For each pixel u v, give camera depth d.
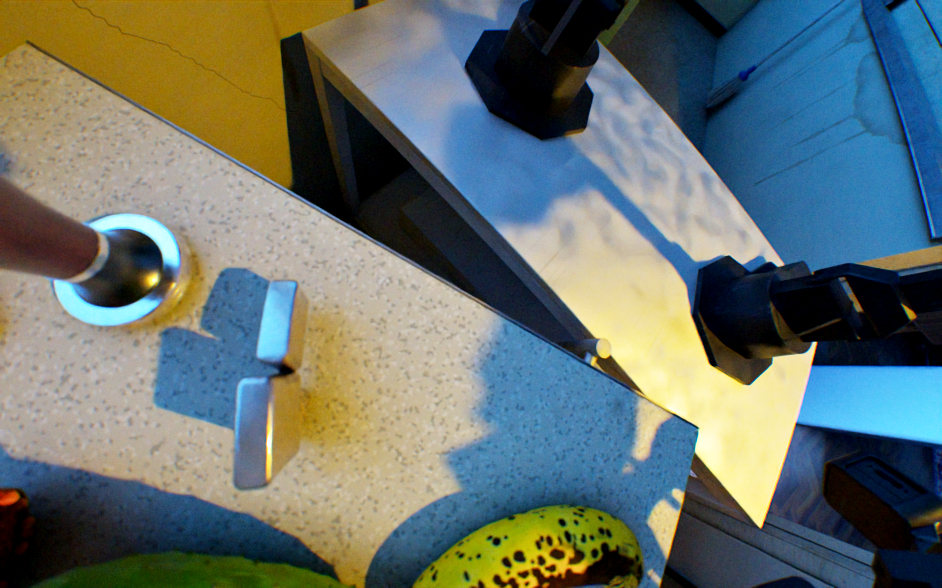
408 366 0.159
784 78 1.358
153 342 0.126
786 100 1.287
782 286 0.358
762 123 1.374
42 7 0.160
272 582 0.089
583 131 0.424
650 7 1.993
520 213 0.359
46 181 0.124
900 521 0.124
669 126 0.496
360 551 0.133
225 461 0.126
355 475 0.141
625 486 0.181
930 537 0.114
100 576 0.071
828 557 0.587
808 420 1.400
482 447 0.161
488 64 0.388
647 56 1.800
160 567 0.081
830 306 0.312
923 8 0.915
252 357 0.138
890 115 0.828
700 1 2.067
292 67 0.404
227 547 0.118
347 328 0.154
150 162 0.141
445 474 0.153
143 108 0.146
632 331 0.372
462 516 0.150
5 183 0.067
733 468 0.379
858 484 0.143
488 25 0.419
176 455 0.120
